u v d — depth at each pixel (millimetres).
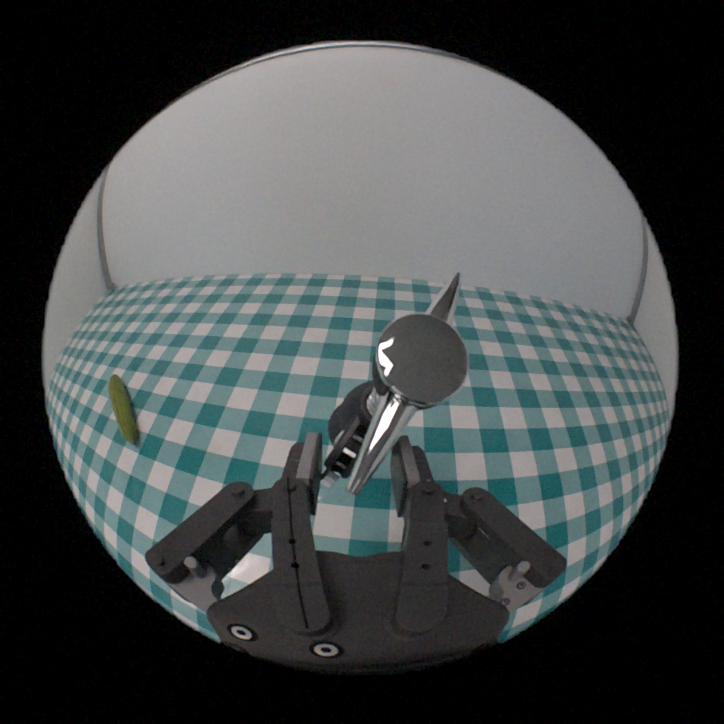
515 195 496
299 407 389
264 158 496
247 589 55
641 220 354
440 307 74
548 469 307
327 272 678
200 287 652
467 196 522
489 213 538
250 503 91
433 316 68
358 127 446
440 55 245
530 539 69
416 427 368
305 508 89
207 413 372
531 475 304
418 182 518
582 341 517
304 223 600
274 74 329
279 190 549
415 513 89
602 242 500
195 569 55
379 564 69
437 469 322
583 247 530
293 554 65
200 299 606
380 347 64
